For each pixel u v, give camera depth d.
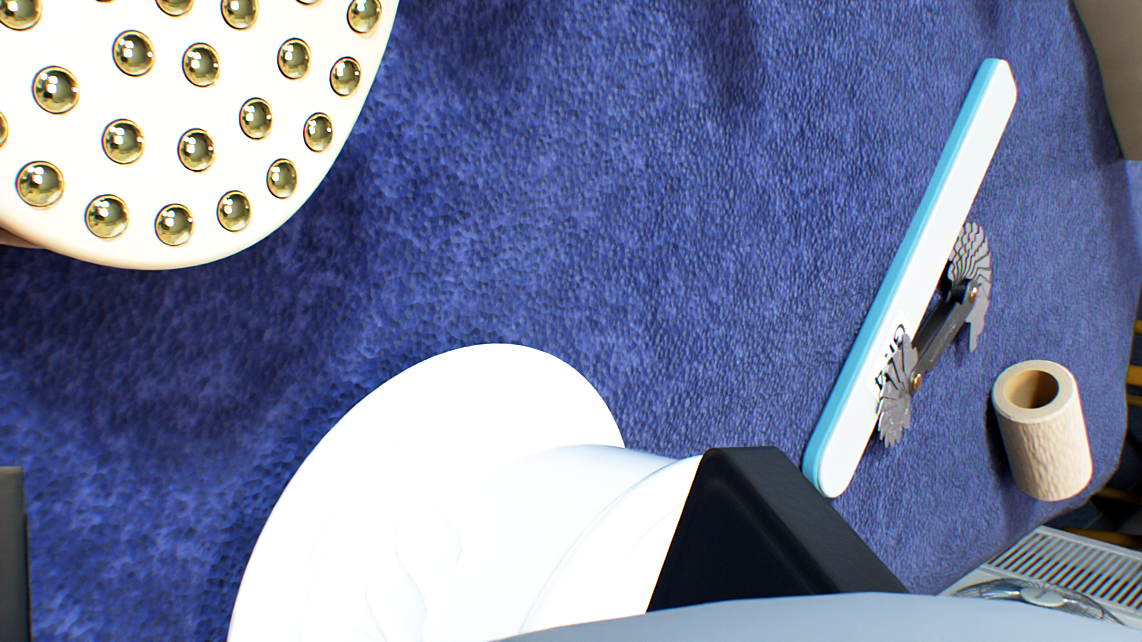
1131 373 2.134
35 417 0.187
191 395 0.208
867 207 0.378
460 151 0.247
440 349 0.252
